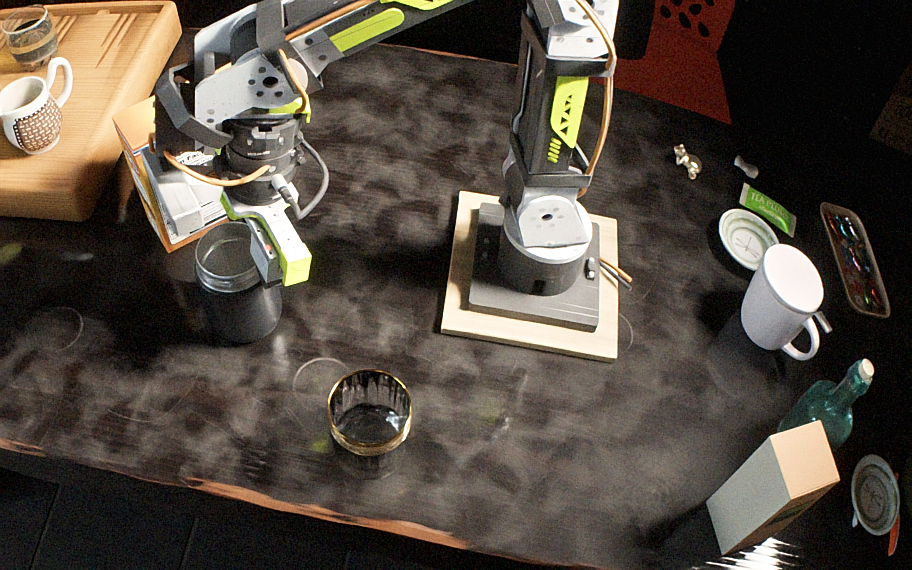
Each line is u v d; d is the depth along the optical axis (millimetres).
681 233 877
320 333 862
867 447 738
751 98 1883
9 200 938
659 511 745
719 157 926
